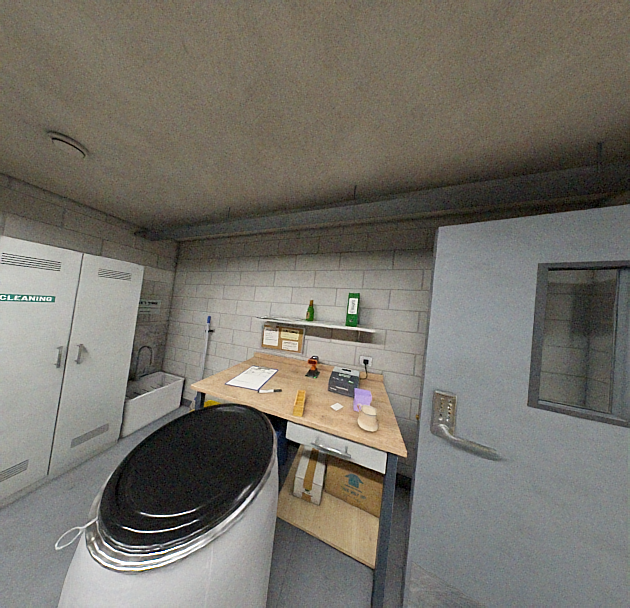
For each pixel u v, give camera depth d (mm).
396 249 1173
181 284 1873
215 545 331
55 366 932
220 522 342
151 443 497
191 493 377
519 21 365
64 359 958
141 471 417
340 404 830
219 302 1673
